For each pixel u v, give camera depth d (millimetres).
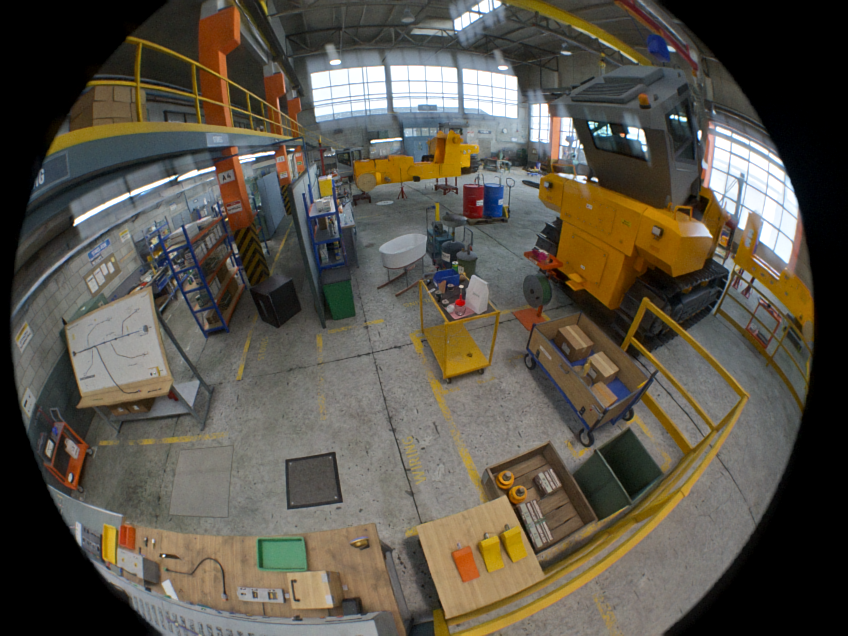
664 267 2078
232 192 3931
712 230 2810
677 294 2820
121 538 645
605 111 1812
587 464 1635
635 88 1502
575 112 2187
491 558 996
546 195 3557
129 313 1850
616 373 2278
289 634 408
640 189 2440
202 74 2436
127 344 1866
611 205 2485
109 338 1791
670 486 1141
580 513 1514
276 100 6982
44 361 1339
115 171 1147
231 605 641
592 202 2750
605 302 2971
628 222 2322
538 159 18948
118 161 1021
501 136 18733
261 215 7028
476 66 14731
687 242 1807
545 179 3456
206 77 2506
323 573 764
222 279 4205
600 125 2694
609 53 8290
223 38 2148
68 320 2018
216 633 318
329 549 990
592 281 3108
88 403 1628
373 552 989
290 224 8540
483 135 18432
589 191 2751
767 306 2196
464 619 832
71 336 1591
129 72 1982
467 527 1174
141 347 1917
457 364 2901
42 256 1305
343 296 3767
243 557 884
